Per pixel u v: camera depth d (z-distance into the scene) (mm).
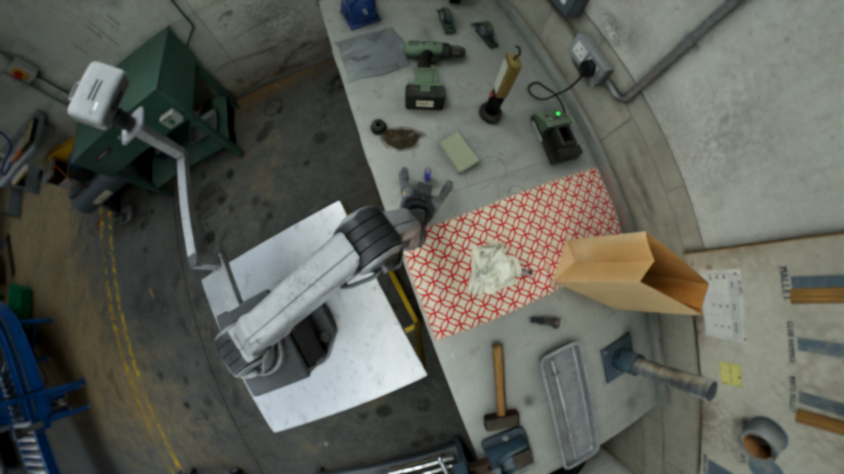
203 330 1595
